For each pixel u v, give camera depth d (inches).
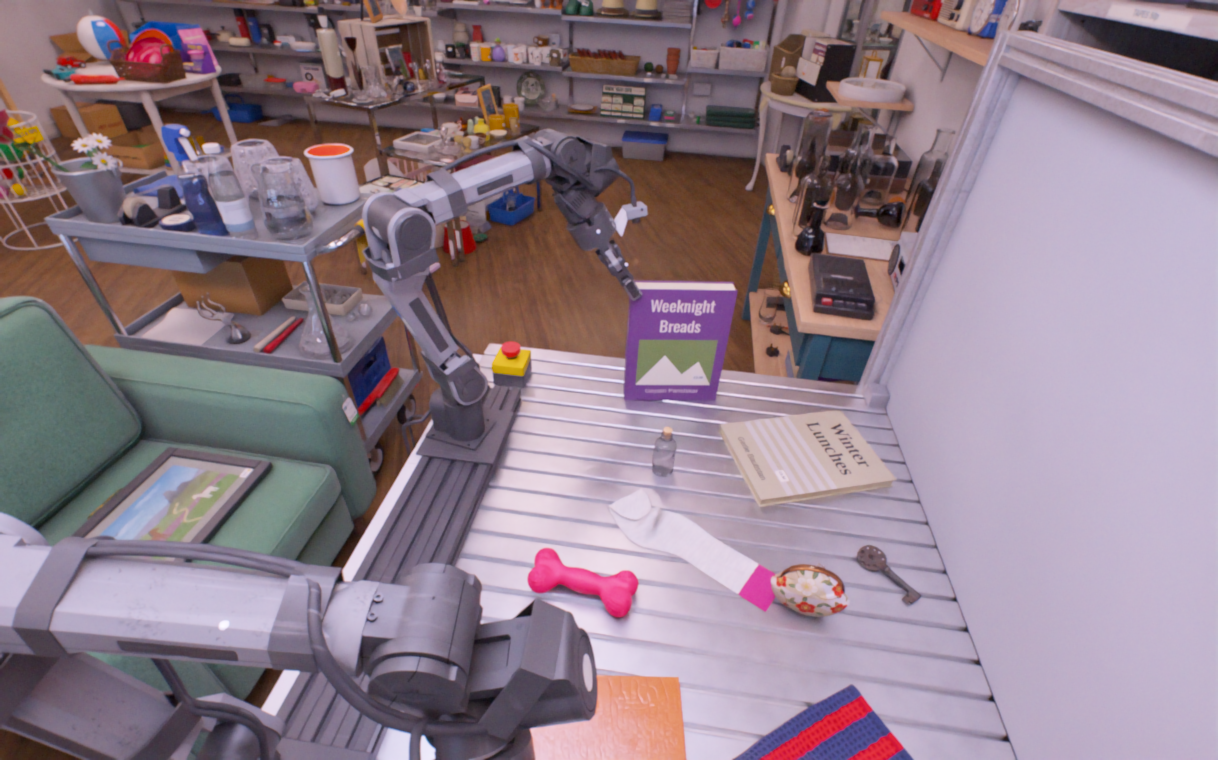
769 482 39.23
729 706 28.32
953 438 36.05
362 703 12.92
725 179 181.74
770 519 37.67
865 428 45.24
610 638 31.11
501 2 175.26
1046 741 25.25
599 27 184.02
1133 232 23.77
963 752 27.11
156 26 142.11
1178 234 21.63
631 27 182.65
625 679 27.64
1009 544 29.37
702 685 29.09
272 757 19.60
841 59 142.54
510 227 145.36
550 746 25.22
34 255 123.50
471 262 129.12
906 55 97.06
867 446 42.48
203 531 48.72
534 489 38.90
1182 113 20.66
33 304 48.65
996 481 31.09
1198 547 19.42
